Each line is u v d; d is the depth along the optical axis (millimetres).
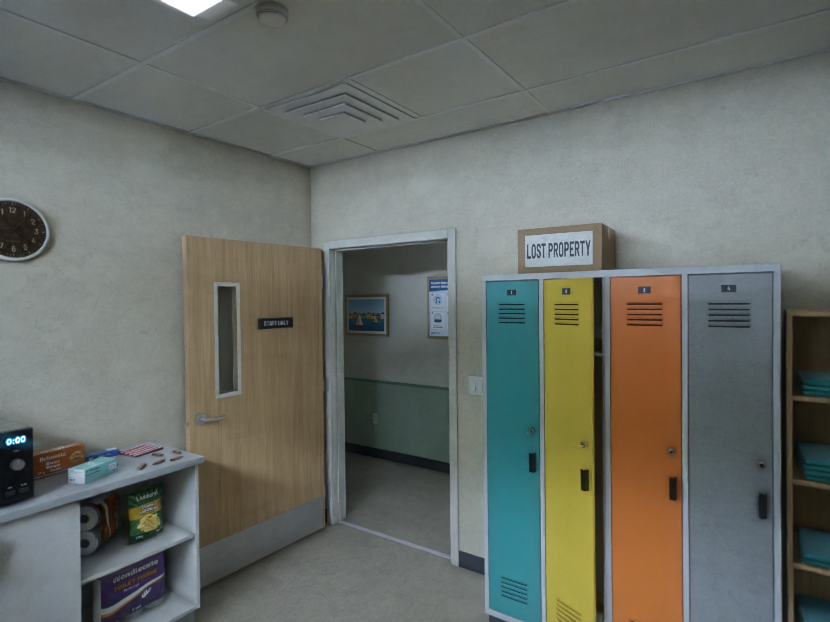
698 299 2017
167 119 2836
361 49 2065
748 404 1931
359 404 5521
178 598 2654
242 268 3167
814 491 2175
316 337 3659
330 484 3799
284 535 3435
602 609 2518
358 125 2857
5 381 2331
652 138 2511
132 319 2788
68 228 2536
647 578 2148
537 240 2449
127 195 2766
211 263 2999
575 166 2727
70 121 2544
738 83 2307
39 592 2020
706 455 2014
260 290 3274
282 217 3645
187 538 2562
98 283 2648
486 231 3035
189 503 2611
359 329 5473
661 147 2489
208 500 2990
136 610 2502
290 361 3471
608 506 2231
